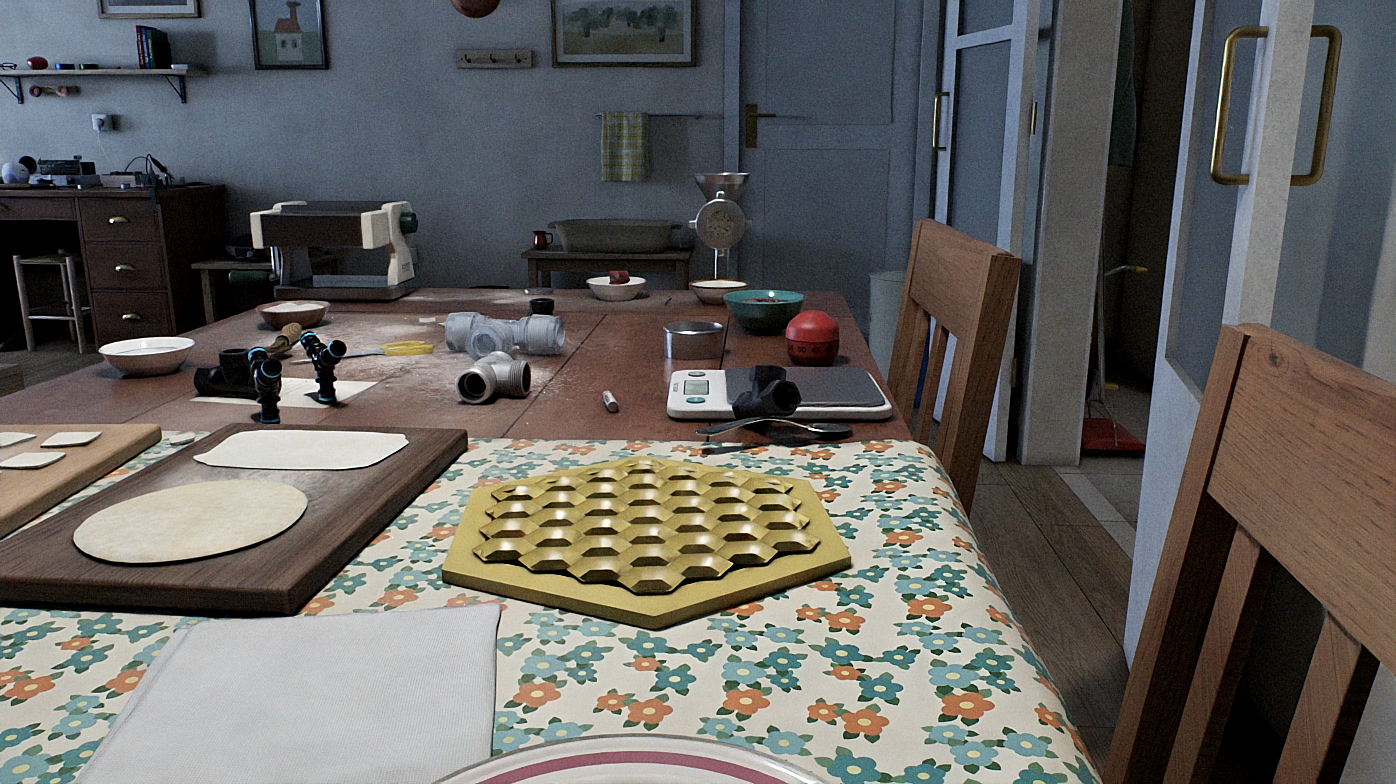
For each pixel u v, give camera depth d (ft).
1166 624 2.026
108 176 15.971
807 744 1.485
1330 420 1.542
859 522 2.306
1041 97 10.225
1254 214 4.255
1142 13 13.621
